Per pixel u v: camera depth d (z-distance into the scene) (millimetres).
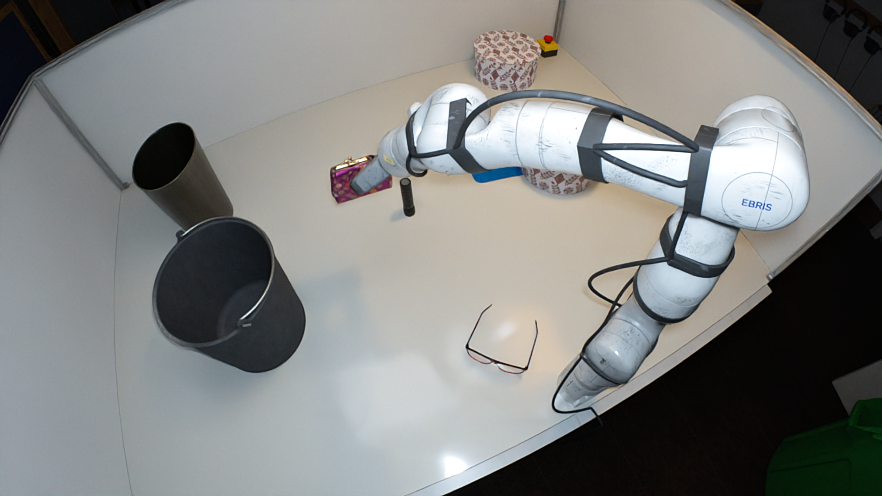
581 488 1411
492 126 384
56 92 839
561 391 851
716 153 260
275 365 899
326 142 1290
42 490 469
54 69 787
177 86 1073
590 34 1385
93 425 704
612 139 318
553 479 1437
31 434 505
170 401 853
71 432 621
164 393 863
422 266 1045
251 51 1114
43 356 623
